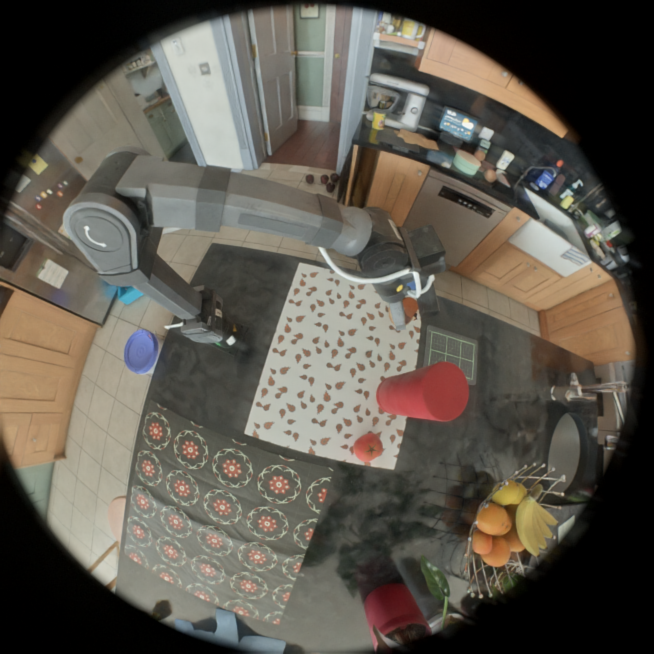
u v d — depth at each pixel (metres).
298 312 0.516
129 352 1.152
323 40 1.142
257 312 0.519
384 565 0.318
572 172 0.664
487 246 1.147
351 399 0.454
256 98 1.158
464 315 0.520
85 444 1.122
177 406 0.444
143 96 1.418
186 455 0.407
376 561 0.324
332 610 0.272
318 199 0.179
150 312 1.503
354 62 0.692
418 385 0.239
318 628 0.249
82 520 0.881
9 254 0.551
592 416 0.394
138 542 0.310
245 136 1.370
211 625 0.238
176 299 0.256
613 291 0.690
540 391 0.443
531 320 1.500
